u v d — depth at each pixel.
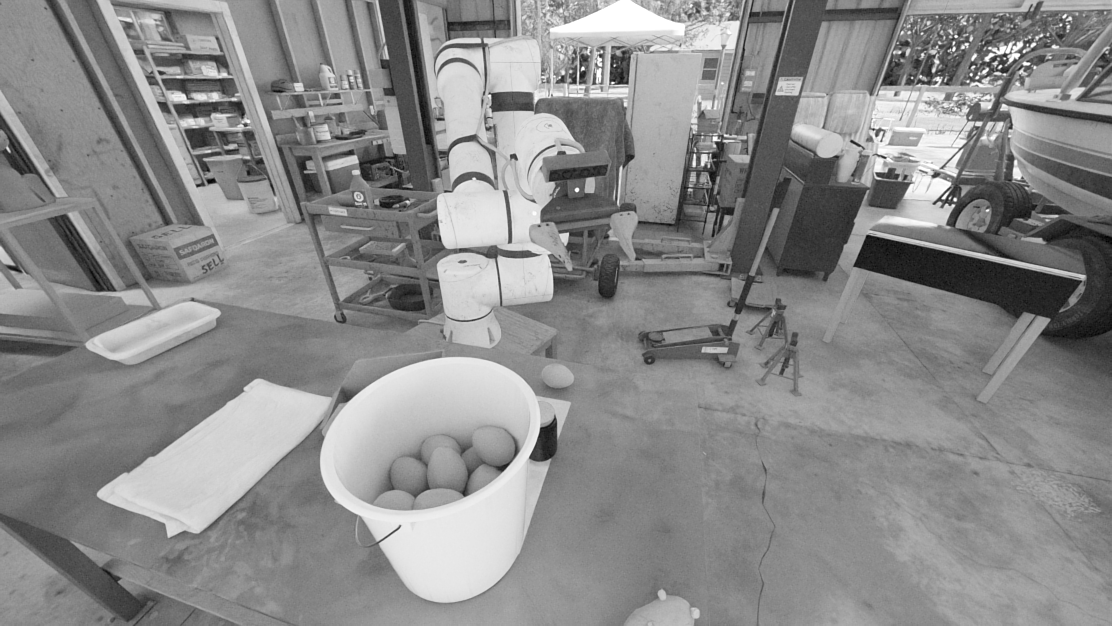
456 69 0.921
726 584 1.347
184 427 0.857
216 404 0.918
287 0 4.298
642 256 3.647
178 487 0.723
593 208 0.540
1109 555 1.428
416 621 0.552
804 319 2.826
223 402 0.923
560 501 0.709
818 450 1.832
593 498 0.714
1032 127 3.183
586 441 0.826
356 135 4.708
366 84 5.501
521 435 0.621
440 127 6.370
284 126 4.461
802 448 1.842
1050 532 1.501
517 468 0.462
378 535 0.478
